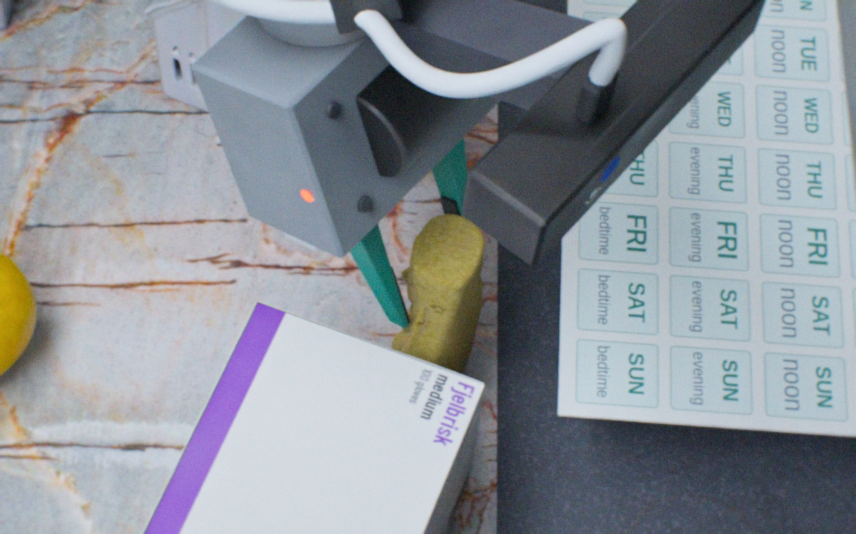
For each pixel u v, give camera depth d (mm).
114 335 893
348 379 791
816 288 864
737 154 895
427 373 794
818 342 851
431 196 936
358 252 787
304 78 697
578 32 607
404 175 751
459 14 687
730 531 863
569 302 854
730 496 871
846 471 880
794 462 880
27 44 967
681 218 878
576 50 606
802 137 902
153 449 867
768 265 868
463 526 857
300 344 798
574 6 931
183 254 915
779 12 935
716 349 847
